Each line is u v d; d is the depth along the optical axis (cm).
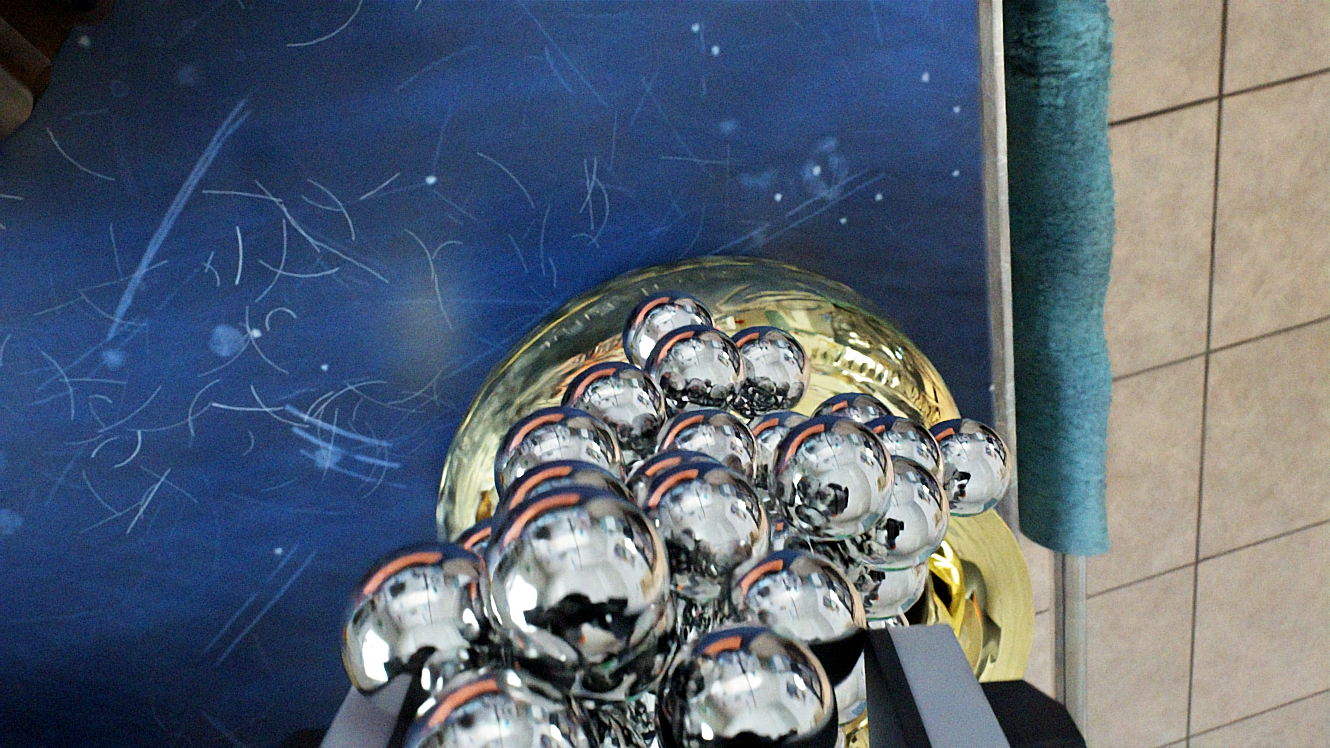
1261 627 170.3
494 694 8.0
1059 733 9.5
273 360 37.6
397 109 35.5
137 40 33.0
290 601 41.3
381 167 36.0
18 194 33.8
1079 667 58.6
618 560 8.2
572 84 36.4
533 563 8.2
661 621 9.5
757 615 10.3
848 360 32.2
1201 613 166.0
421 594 8.8
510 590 8.2
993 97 44.6
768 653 8.7
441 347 38.9
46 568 38.6
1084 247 47.7
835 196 40.2
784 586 10.3
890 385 32.7
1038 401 52.0
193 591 40.2
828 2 37.4
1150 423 149.7
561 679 9.4
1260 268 144.1
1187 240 139.8
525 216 37.8
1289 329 149.3
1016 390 53.2
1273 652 173.1
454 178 36.7
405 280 37.6
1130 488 153.3
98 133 33.7
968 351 44.1
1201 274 142.3
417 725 8.1
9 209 33.9
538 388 31.8
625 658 8.5
